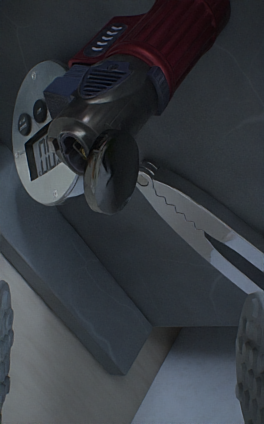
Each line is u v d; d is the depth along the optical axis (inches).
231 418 17.90
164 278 18.22
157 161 14.90
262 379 3.67
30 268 17.53
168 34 9.94
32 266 17.51
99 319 18.93
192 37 10.20
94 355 19.44
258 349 3.78
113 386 20.08
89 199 8.12
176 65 9.90
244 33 11.42
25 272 17.85
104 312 19.10
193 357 20.90
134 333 19.85
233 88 12.36
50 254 17.99
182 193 14.51
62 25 13.44
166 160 14.72
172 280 18.09
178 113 13.52
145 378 21.10
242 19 11.25
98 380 19.69
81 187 13.06
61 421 18.54
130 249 18.05
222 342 20.62
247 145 13.19
